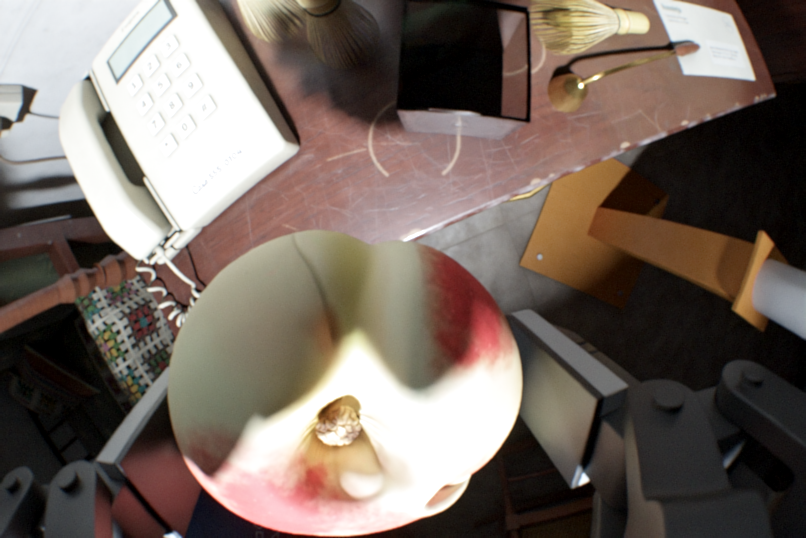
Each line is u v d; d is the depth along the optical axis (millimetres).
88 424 878
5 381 564
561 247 974
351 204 260
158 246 236
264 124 204
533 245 980
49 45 135
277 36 222
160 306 281
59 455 798
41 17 89
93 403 807
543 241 974
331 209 262
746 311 321
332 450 57
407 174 251
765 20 194
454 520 1384
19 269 315
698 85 197
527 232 983
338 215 263
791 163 737
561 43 205
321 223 266
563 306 1038
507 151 240
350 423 54
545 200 944
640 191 898
